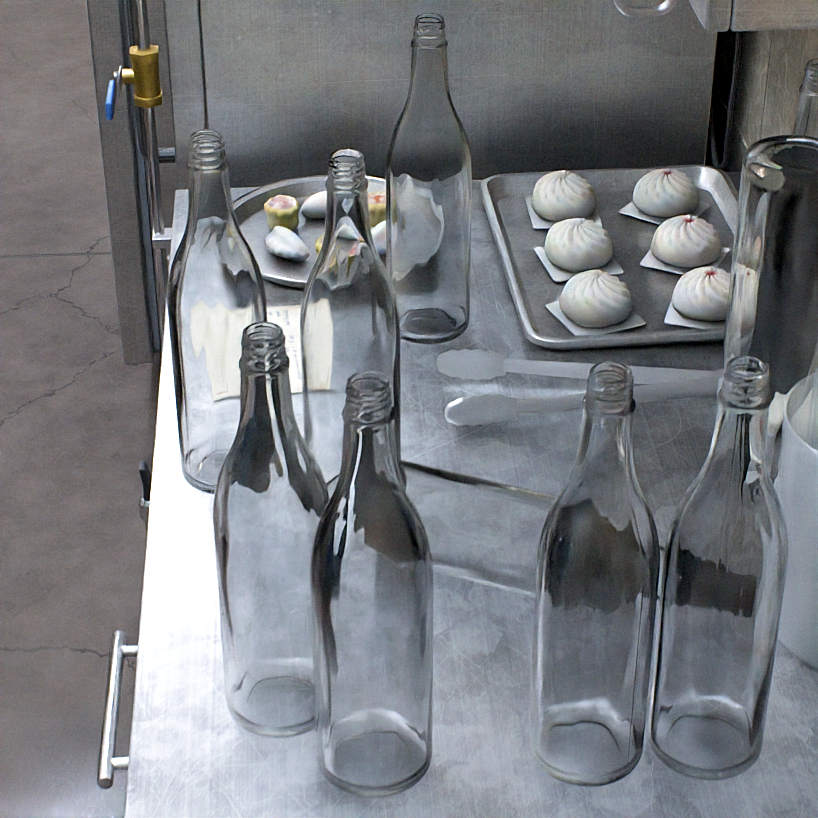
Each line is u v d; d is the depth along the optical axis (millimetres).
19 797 2355
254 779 1194
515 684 1271
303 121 1942
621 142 1982
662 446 1517
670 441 1523
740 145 2011
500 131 1965
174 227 1847
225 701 1257
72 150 3988
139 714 1246
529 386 1595
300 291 1737
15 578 2734
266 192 1880
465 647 1304
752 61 1944
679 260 1752
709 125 1998
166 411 1562
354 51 1904
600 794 1183
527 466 1493
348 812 1169
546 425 1544
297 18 1880
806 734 1229
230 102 1925
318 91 1925
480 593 1355
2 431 3064
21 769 2397
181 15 1869
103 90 2725
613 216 1863
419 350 1646
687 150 1993
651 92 1953
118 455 3005
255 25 1881
